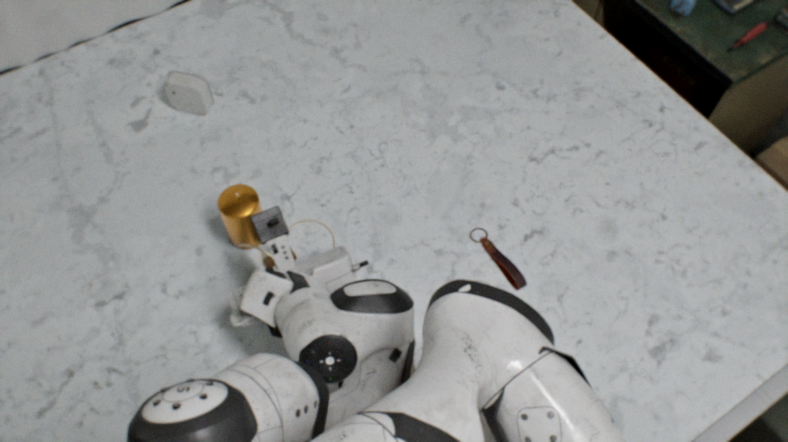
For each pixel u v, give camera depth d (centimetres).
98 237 119.1
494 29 148.9
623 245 121.0
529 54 145.2
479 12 151.7
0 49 135.2
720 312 114.6
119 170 126.7
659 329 112.7
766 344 111.7
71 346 108.5
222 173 126.9
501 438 67.2
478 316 69.6
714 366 109.5
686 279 117.7
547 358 68.2
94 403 103.8
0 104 134.4
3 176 125.4
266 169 127.7
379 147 131.1
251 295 94.1
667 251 120.6
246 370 71.0
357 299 88.4
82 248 117.9
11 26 132.3
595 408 66.0
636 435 103.4
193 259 117.3
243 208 110.0
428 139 132.4
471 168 129.0
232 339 109.9
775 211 125.6
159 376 106.3
